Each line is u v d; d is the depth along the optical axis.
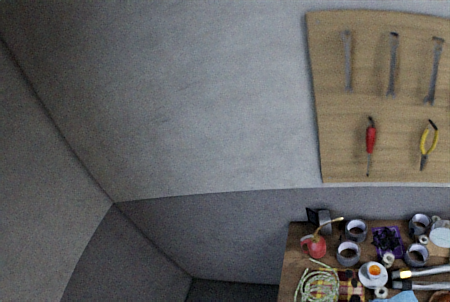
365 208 0.984
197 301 1.726
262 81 0.558
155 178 0.875
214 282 1.843
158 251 1.451
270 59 0.505
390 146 0.699
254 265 1.525
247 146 0.748
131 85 0.510
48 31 0.232
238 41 0.457
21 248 0.410
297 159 0.791
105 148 0.710
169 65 0.485
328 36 0.438
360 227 1.014
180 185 0.912
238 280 1.800
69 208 0.705
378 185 0.871
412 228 0.921
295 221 1.082
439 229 0.837
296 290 0.842
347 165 0.778
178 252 1.472
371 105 0.589
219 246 1.340
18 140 0.359
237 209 1.033
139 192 0.954
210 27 0.414
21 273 0.397
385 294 0.756
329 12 0.387
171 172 0.847
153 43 0.415
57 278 0.600
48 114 0.487
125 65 0.447
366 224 0.964
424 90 0.529
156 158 0.780
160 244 1.399
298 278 0.884
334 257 0.933
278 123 0.674
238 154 0.776
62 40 0.282
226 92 0.581
